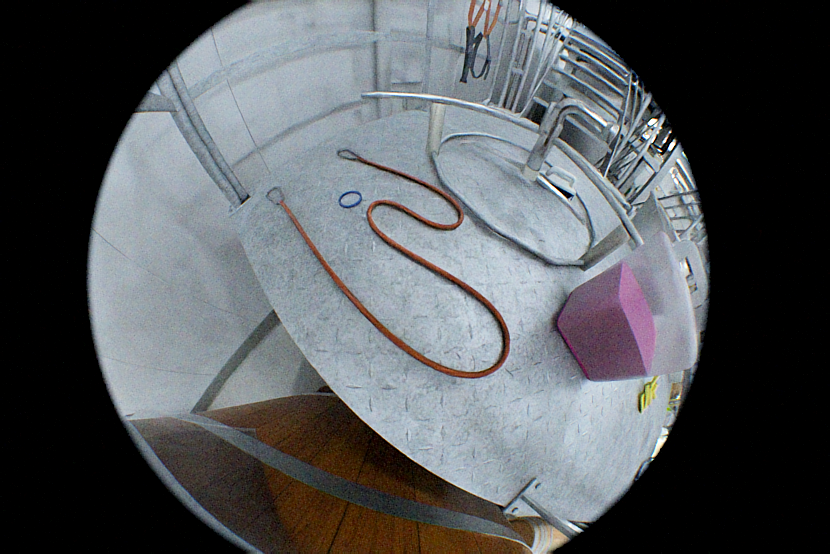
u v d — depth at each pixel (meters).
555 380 0.226
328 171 0.437
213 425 0.210
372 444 0.428
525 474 0.151
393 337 0.258
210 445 0.135
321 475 0.215
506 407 0.217
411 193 0.392
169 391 0.581
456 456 0.187
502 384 0.234
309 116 0.688
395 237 0.341
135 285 0.272
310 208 0.377
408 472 0.322
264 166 0.713
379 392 0.235
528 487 0.129
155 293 0.423
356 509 0.148
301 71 0.437
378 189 0.398
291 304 0.287
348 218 0.361
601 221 0.413
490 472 0.166
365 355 0.257
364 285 0.302
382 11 0.259
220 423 0.236
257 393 1.354
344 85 0.656
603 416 0.163
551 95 3.534
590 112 0.140
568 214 0.401
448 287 0.302
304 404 0.622
